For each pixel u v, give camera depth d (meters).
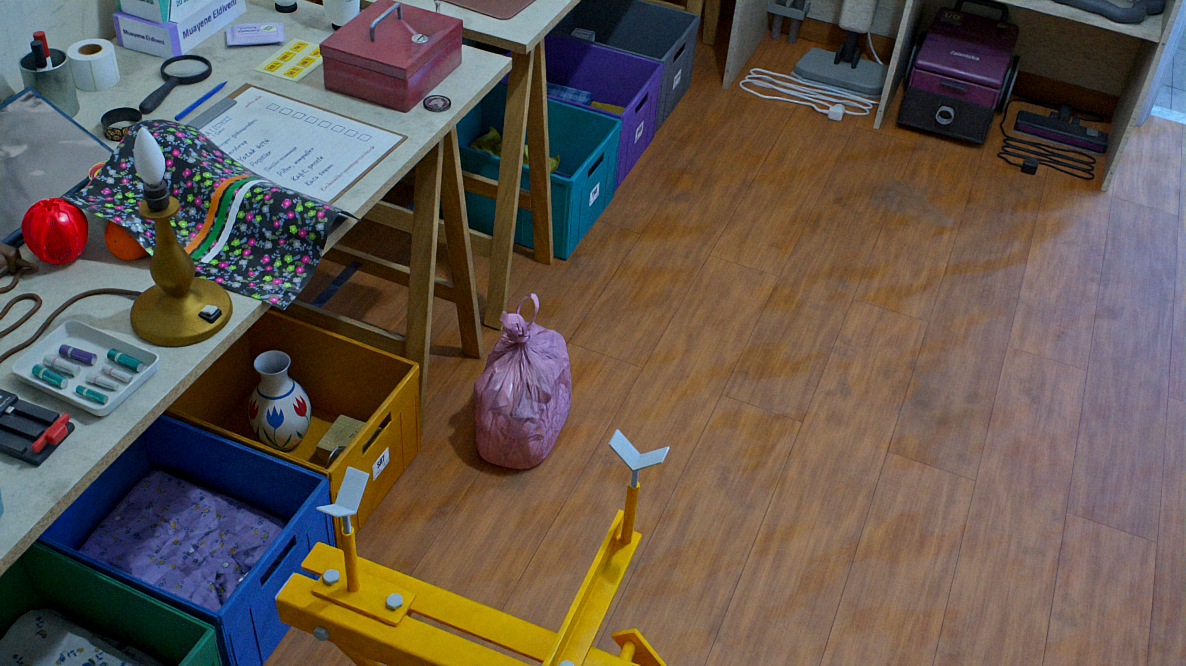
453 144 2.154
